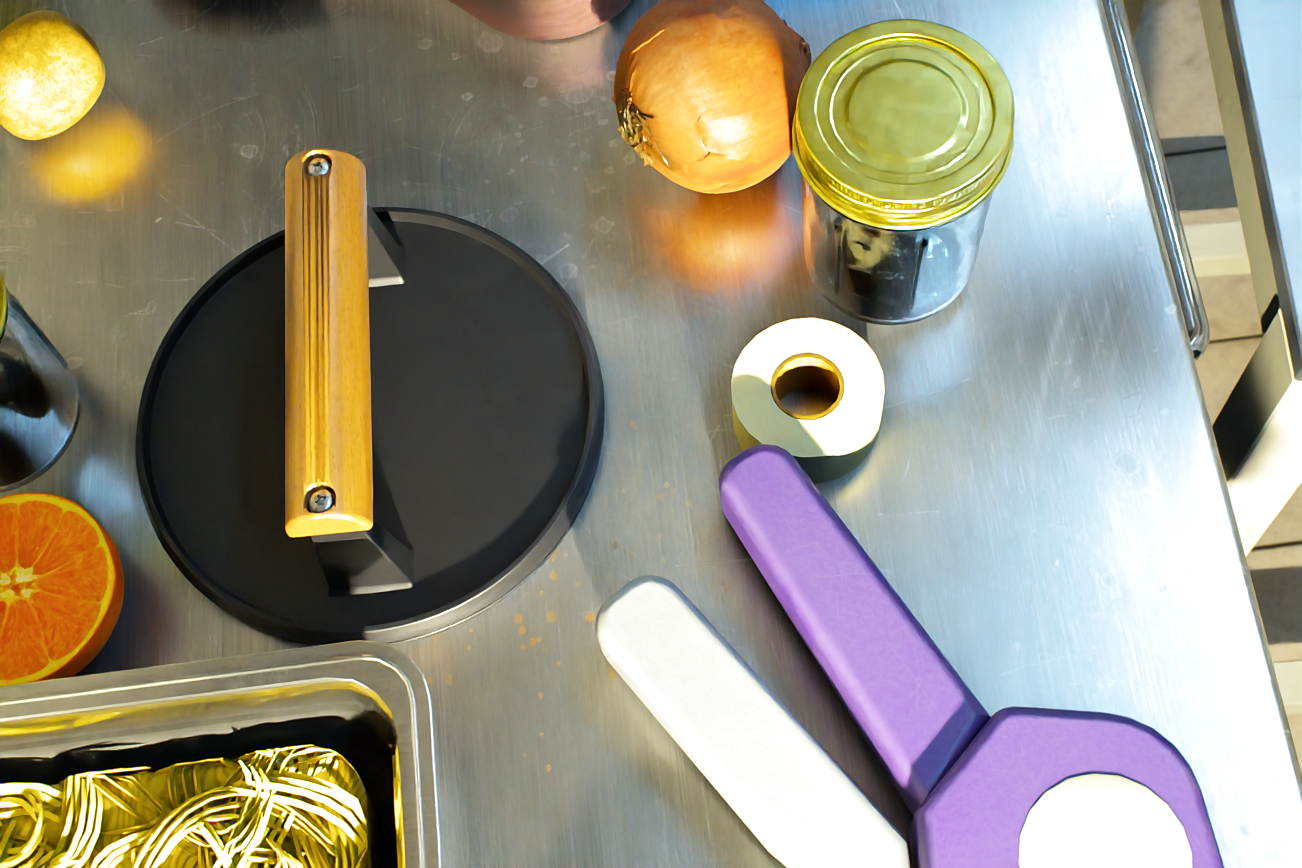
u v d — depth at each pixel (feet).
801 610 1.886
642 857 1.909
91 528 1.995
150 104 2.339
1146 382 2.081
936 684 1.836
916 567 2.013
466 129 2.288
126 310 2.220
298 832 1.821
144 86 2.351
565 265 2.199
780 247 2.187
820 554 1.900
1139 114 2.580
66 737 1.842
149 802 1.843
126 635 2.051
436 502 2.059
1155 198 2.528
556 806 1.937
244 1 2.394
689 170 2.085
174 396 2.138
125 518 2.109
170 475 2.097
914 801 1.810
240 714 1.835
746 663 1.881
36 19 2.217
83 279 2.242
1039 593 1.991
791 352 2.035
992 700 1.947
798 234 2.192
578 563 2.045
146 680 1.804
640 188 2.234
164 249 2.251
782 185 2.221
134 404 2.168
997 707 1.944
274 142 2.302
